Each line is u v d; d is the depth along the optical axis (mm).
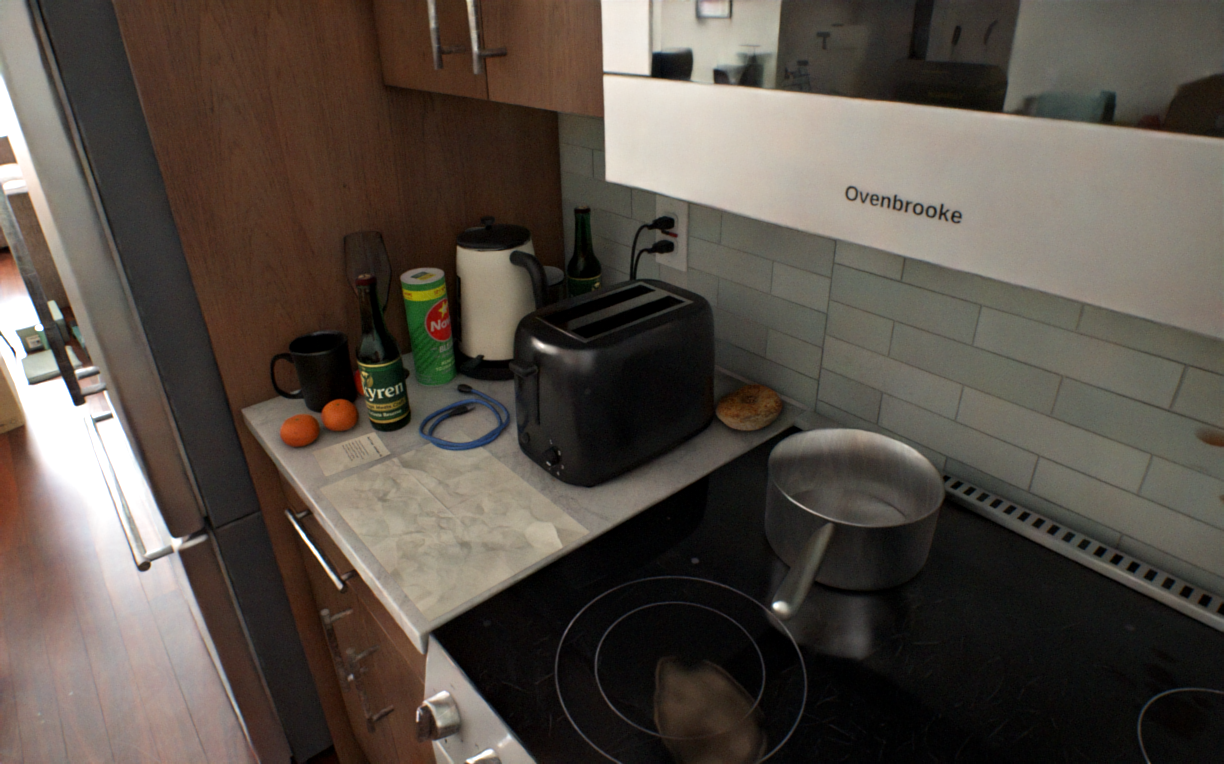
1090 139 366
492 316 1161
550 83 797
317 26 1021
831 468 892
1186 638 687
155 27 901
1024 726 613
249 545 1263
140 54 901
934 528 762
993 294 821
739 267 1105
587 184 1323
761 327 1109
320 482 960
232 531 1234
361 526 877
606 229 1322
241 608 1300
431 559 823
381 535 862
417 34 983
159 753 1615
